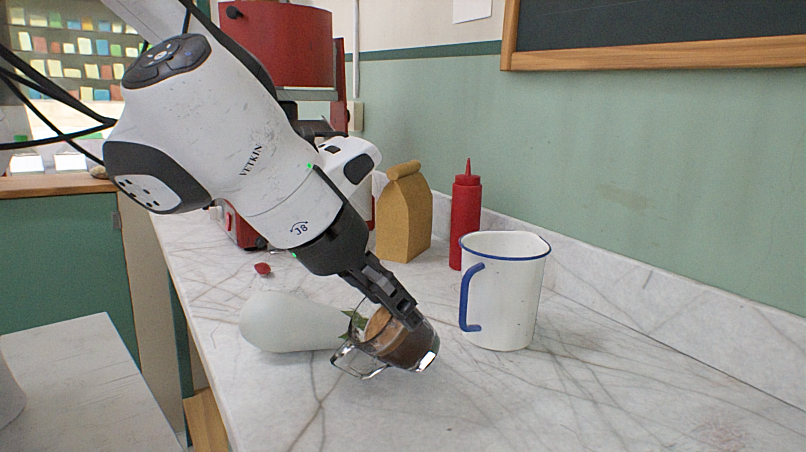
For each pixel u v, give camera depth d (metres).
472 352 0.644
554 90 0.808
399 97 1.234
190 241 1.044
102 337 0.786
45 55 11.677
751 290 0.591
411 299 0.491
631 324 0.719
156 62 0.351
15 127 4.339
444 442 0.480
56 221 1.345
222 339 0.656
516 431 0.499
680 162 0.645
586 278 0.779
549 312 0.767
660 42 0.635
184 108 0.347
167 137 0.365
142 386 0.665
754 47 0.538
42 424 0.590
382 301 0.479
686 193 0.643
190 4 0.443
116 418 0.602
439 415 0.519
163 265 1.513
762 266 0.578
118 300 1.475
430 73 1.106
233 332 0.675
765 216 0.569
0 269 1.311
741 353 0.594
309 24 0.998
